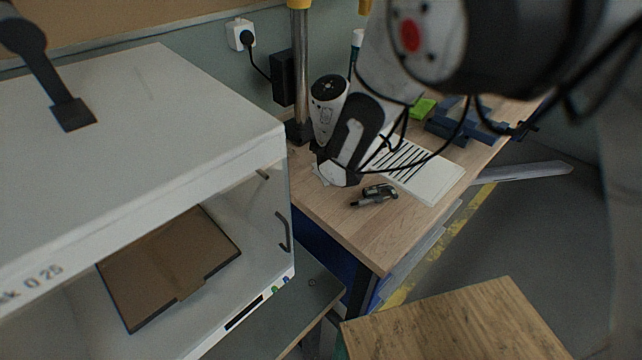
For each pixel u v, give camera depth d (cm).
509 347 52.4
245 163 39.7
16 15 28.9
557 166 216.2
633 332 18.3
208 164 35.3
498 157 232.3
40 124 40.0
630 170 15.3
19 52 28.1
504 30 14.0
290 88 93.3
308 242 114.2
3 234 27.5
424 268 162.8
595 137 218.7
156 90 47.1
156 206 33.0
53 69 38.1
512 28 13.8
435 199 82.0
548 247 174.0
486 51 14.9
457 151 98.0
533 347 52.4
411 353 51.4
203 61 81.4
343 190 84.4
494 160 229.6
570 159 232.2
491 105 119.6
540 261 167.3
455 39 15.5
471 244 174.5
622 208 16.7
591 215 192.0
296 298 69.9
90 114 39.3
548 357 51.3
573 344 136.7
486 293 59.3
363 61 35.0
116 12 61.4
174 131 39.4
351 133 41.5
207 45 79.8
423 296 151.6
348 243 72.8
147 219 33.1
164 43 72.0
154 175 33.4
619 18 13.3
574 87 15.4
